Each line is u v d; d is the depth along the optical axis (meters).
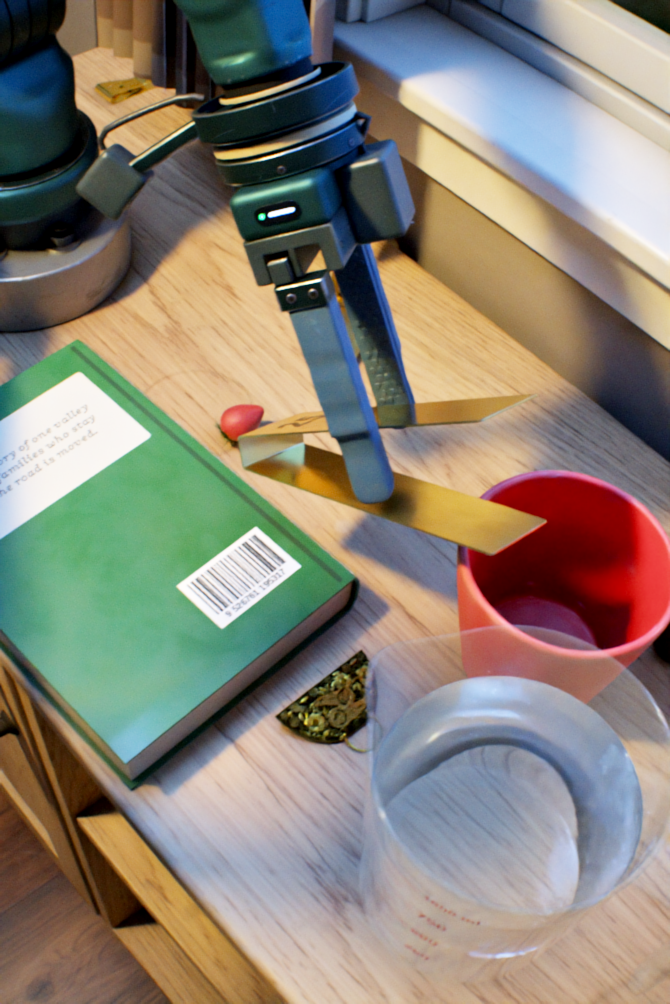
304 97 0.431
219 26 0.432
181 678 0.551
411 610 0.626
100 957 1.166
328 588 0.590
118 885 1.031
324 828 0.544
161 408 0.663
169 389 0.712
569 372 0.757
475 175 0.710
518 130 0.659
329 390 0.482
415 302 0.777
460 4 0.729
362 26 0.723
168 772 0.556
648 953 0.513
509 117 0.668
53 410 0.650
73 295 0.728
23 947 1.164
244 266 0.788
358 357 0.741
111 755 0.548
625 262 0.650
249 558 0.597
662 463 0.705
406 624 0.620
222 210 0.824
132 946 1.097
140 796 0.547
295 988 0.494
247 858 0.532
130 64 0.943
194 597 0.580
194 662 0.558
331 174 0.453
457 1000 0.495
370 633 0.615
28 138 0.653
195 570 0.591
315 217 0.444
